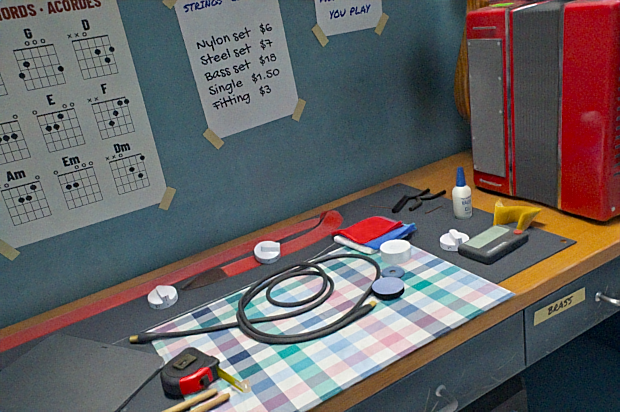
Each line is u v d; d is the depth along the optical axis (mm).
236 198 1172
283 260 1044
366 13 1214
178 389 724
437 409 803
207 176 1127
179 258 1143
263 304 910
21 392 794
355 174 1312
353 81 1243
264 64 1126
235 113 1122
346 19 1194
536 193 1068
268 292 928
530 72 993
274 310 887
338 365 736
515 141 1069
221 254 1113
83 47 956
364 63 1246
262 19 1100
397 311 827
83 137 992
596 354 1298
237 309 909
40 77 936
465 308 806
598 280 925
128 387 762
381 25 1241
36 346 898
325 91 1214
